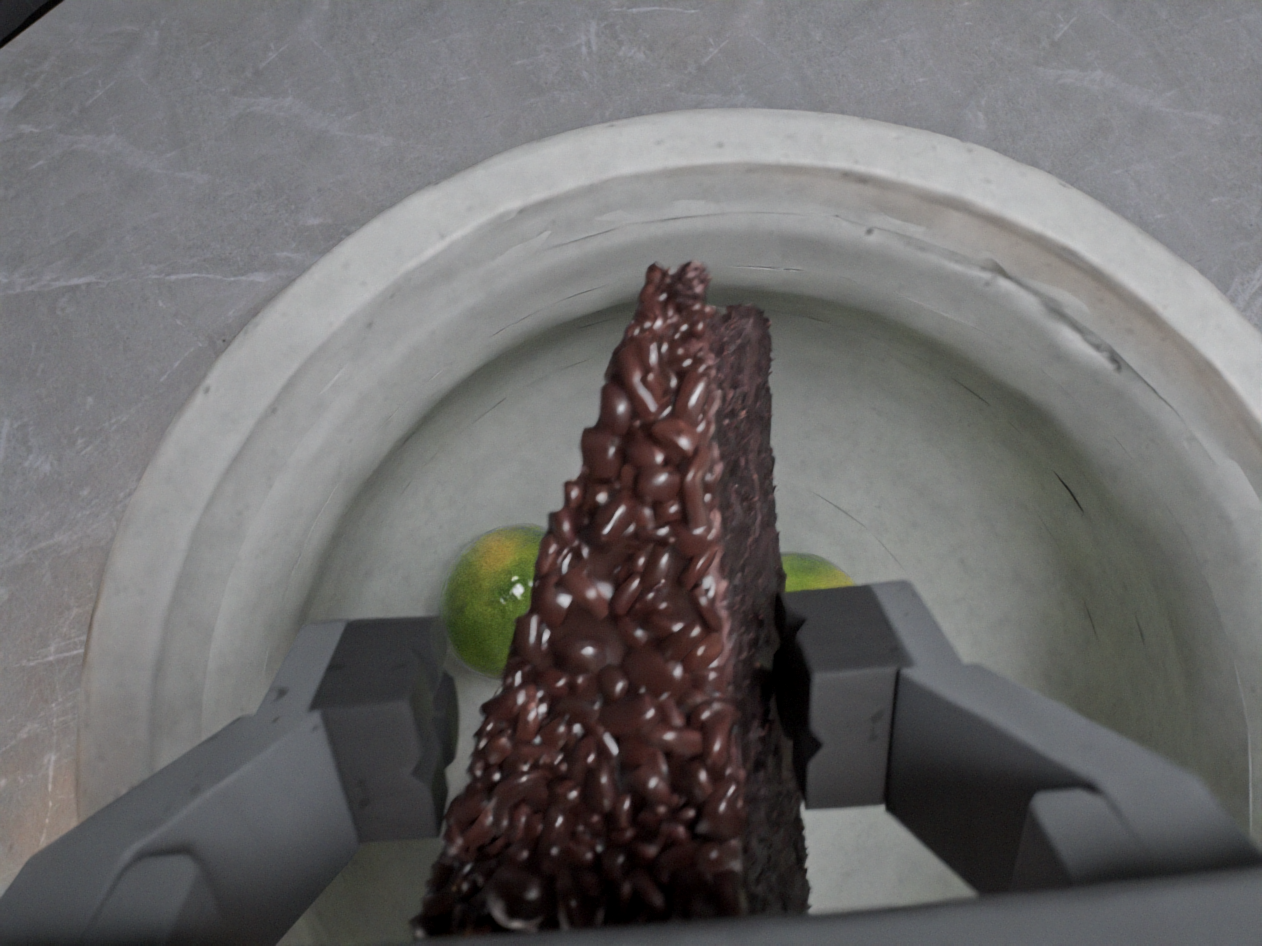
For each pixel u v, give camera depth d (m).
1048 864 0.058
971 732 0.071
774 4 0.523
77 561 0.443
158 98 0.524
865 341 0.315
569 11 0.528
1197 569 0.217
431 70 0.520
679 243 0.228
